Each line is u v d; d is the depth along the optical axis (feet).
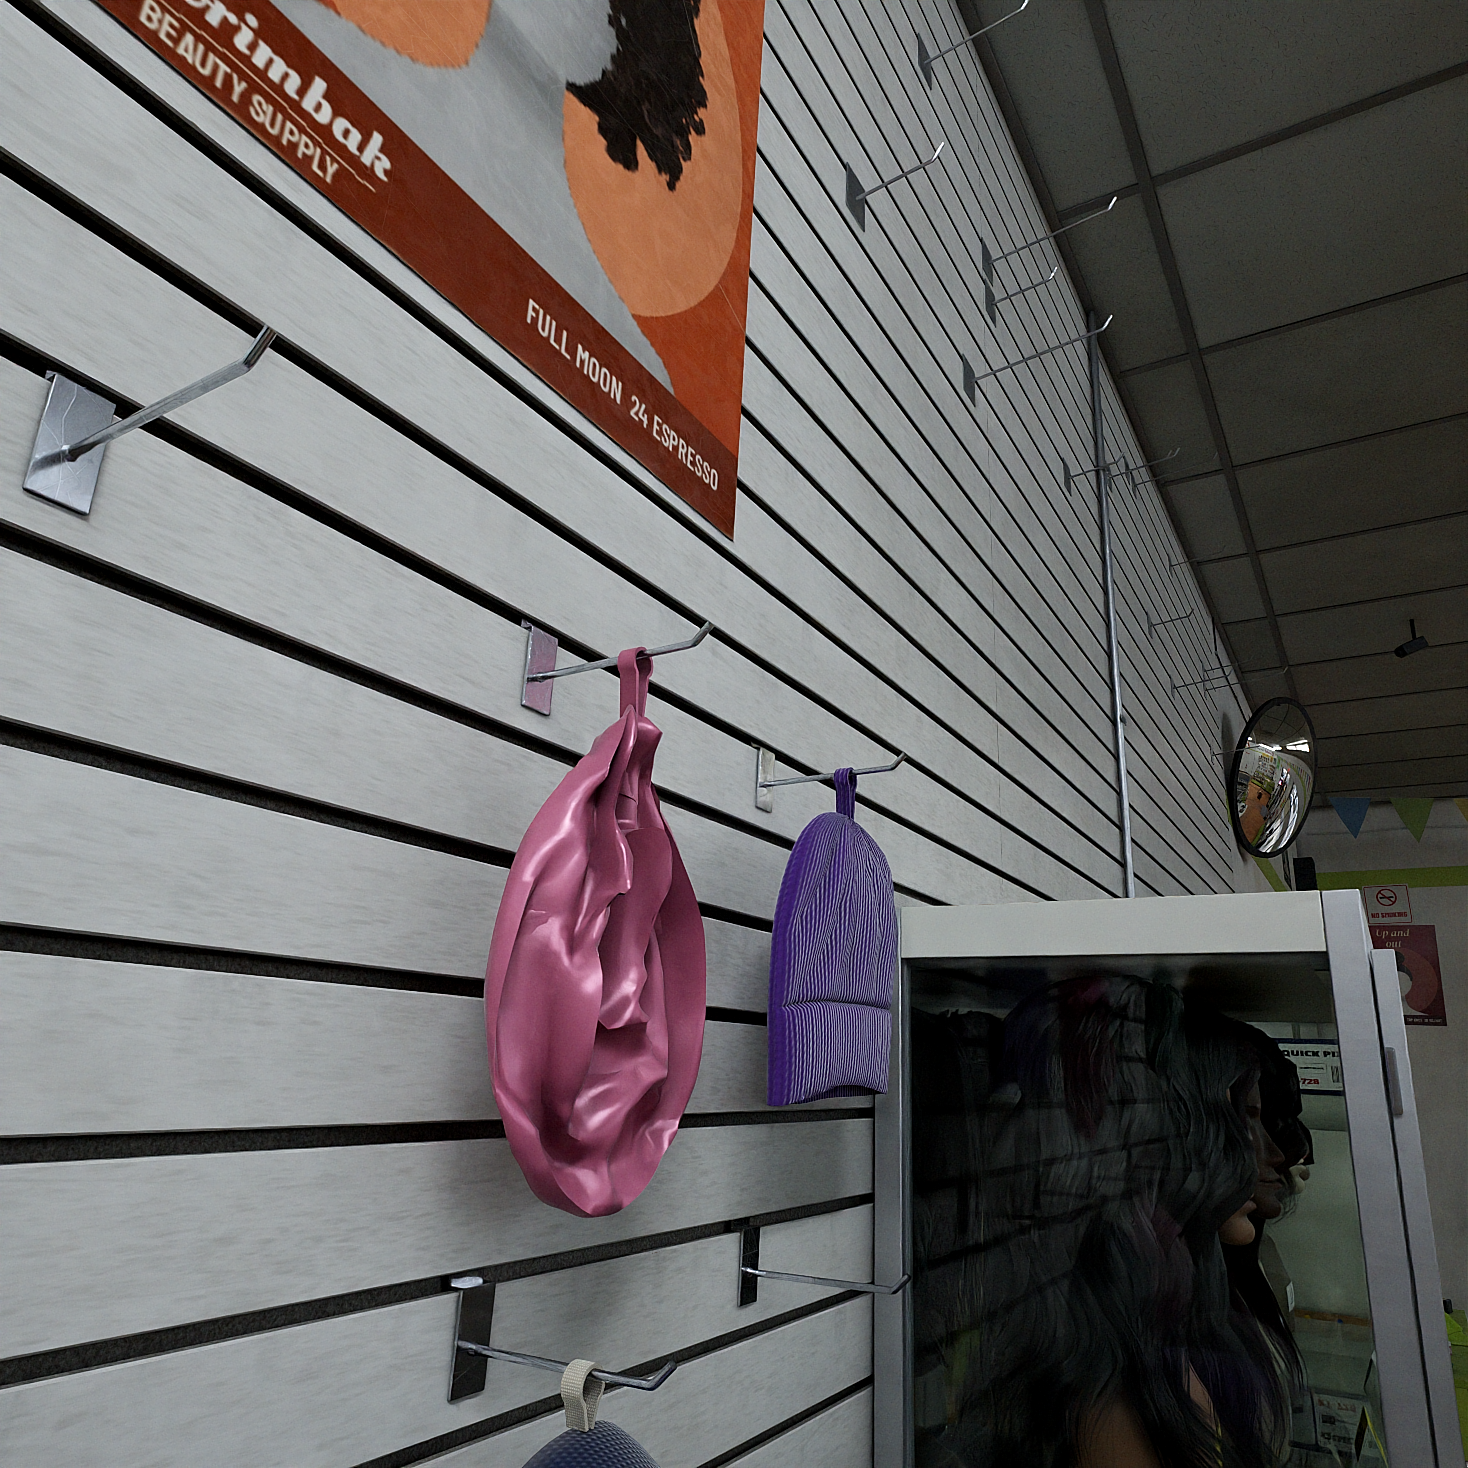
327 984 1.686
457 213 2.154
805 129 3.813
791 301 3.532
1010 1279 3.327
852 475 3.810
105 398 1.508
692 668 2.731
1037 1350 3.034
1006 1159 3.288
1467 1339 14.024
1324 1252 8.490
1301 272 7.770
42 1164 1.308
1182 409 9.461
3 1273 1.257
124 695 1.461
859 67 4.396
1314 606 13.272
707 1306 2.460
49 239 1.446
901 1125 3.262
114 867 1.422
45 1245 1.298
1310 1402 5.143
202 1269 1.460
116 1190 1.376
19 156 1.425
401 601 1.912
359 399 1.938
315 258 1.836
